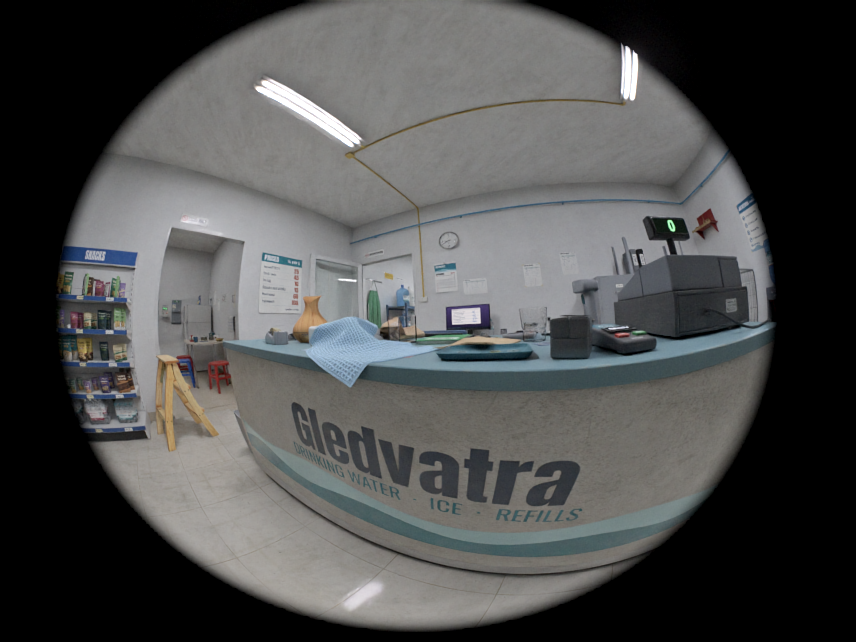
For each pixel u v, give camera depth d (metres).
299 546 0.325
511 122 1.273
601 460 0.199
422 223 2.997
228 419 1.371
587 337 0.262
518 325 2.450
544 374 0.248
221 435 1.064
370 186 2.441
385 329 0.820
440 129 1.471
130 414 0.457
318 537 0.413
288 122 1.106
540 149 1.585
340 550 0.359
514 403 0.282
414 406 0.355
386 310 4.473
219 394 1.943
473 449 0.302
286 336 0.746
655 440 0.153
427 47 0.518
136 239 0.765
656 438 0.153
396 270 4.947
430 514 0.325
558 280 2.241
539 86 0.746
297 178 2.004
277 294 2.380
